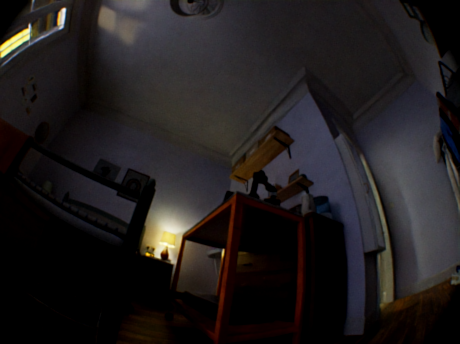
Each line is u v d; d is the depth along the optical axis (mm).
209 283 2402
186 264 2410
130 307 965
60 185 1921
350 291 767
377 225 885
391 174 1626
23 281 169
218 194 3326
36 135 1561
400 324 302
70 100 2197
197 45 1920
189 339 716
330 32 1393
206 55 2045
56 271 336
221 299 541
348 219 1062
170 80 2420
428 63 530
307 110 2012
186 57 2084
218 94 2578
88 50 1752
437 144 725
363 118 2273
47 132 1853
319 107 1872
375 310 615
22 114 1058
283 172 2099
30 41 528
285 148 2214
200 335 830
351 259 894
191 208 2926
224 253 1629
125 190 629
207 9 1442
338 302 703
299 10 1274
